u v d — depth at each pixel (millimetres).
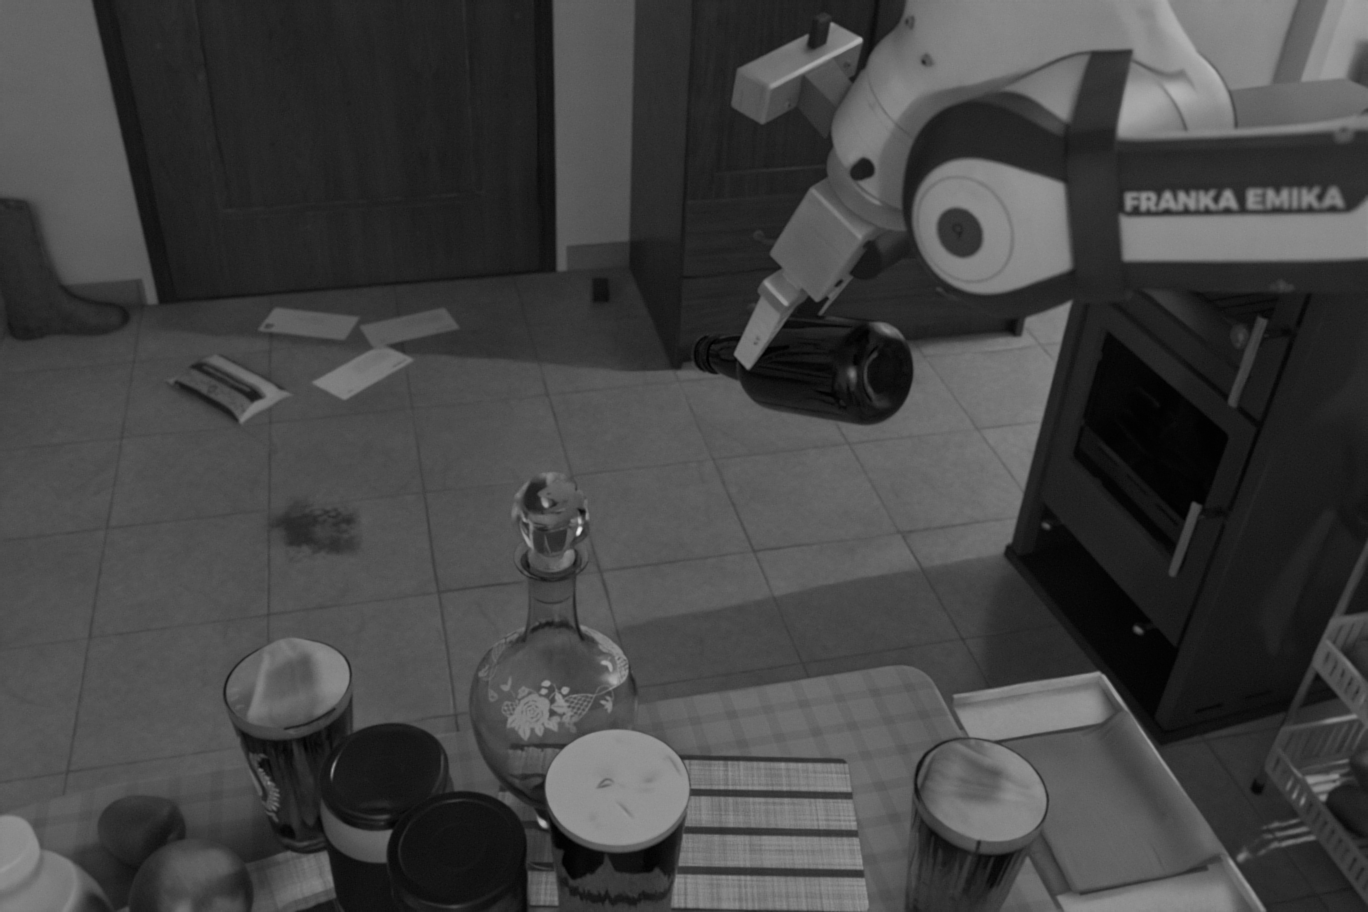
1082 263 542
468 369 3087
